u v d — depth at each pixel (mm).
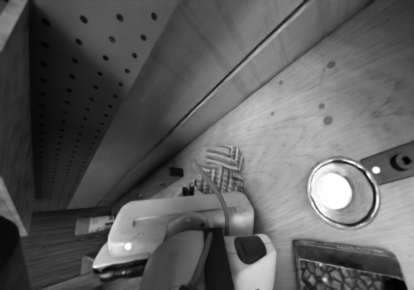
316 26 220
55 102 192
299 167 233
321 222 204
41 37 131
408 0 174
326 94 222
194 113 331
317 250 178
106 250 146
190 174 412
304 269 185
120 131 320
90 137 271
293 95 255
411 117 161
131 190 689
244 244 124
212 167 347
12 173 164
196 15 173
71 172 366
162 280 87
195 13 171
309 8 195
